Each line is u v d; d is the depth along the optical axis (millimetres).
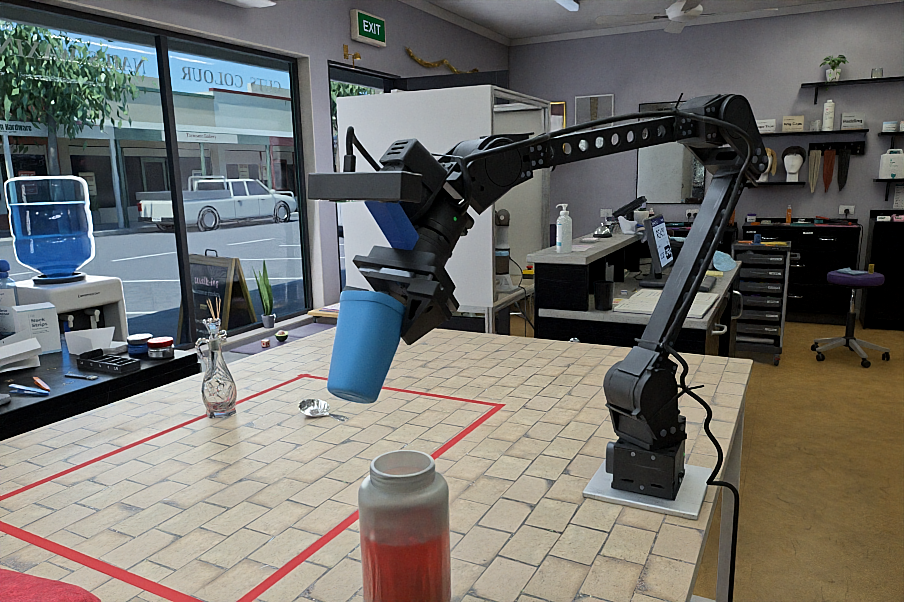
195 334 3618
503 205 4297
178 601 750
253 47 3812
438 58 5620
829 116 5585
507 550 837
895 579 2215
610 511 927
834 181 5838
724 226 915
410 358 1721
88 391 1682
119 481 1054
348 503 966
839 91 5699
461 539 864
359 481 1035
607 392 957
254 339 3894
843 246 5564
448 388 1474
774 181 6049
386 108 3465
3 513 960
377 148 3533
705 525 885
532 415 1299
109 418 1335
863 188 5751
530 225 4243
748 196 6168
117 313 2680
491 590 757
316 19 4187
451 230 718
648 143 866
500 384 1493
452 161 761
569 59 6668
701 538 854
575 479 1025
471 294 3454
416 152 685
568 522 900
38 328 1988
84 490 1026
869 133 5658
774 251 4812
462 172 696
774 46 5852
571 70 6679
